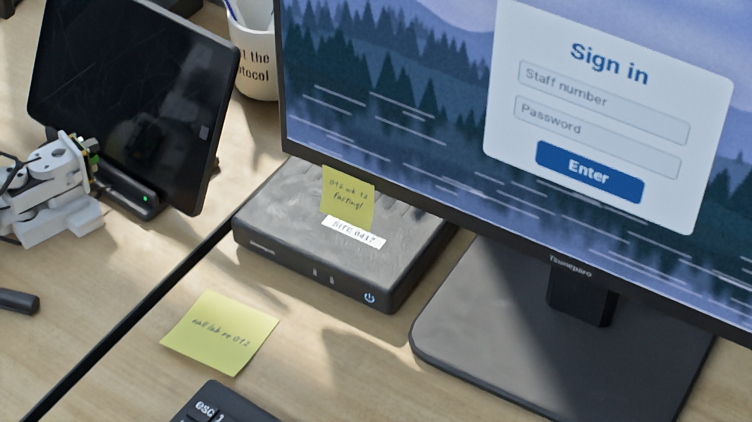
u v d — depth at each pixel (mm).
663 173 796
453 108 863
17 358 991
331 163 980
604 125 797
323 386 979
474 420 957
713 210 793
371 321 1028
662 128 771
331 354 1002
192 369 988
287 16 891
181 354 999
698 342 999
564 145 828
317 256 1030
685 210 807
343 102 922
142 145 1101
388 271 1018
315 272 1039
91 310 1030
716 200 785
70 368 986
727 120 737
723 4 683
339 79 907
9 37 1305
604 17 737
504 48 799
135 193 1109
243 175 1152
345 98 918
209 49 1031
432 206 948
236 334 1014
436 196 937
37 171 1047
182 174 1080
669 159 785
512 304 1027
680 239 827
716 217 795
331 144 963
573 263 904
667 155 784
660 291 872
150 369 987
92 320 1023
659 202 815
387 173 950
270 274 1064
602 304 983
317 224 1056
